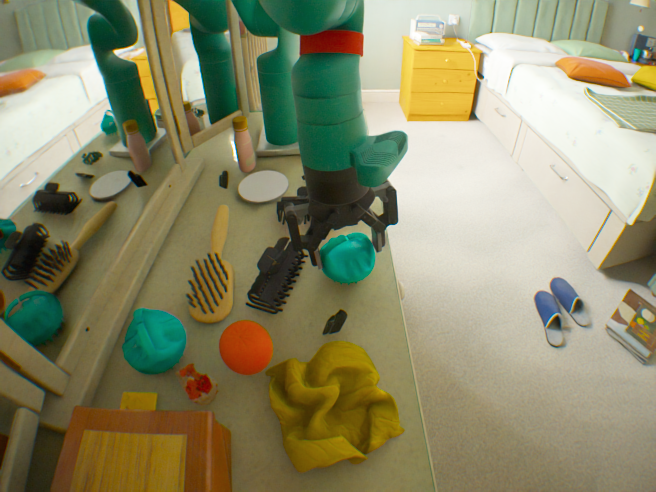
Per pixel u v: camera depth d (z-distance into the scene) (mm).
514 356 961
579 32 2696
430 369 939
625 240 1132
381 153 305
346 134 308
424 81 2432
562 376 868
